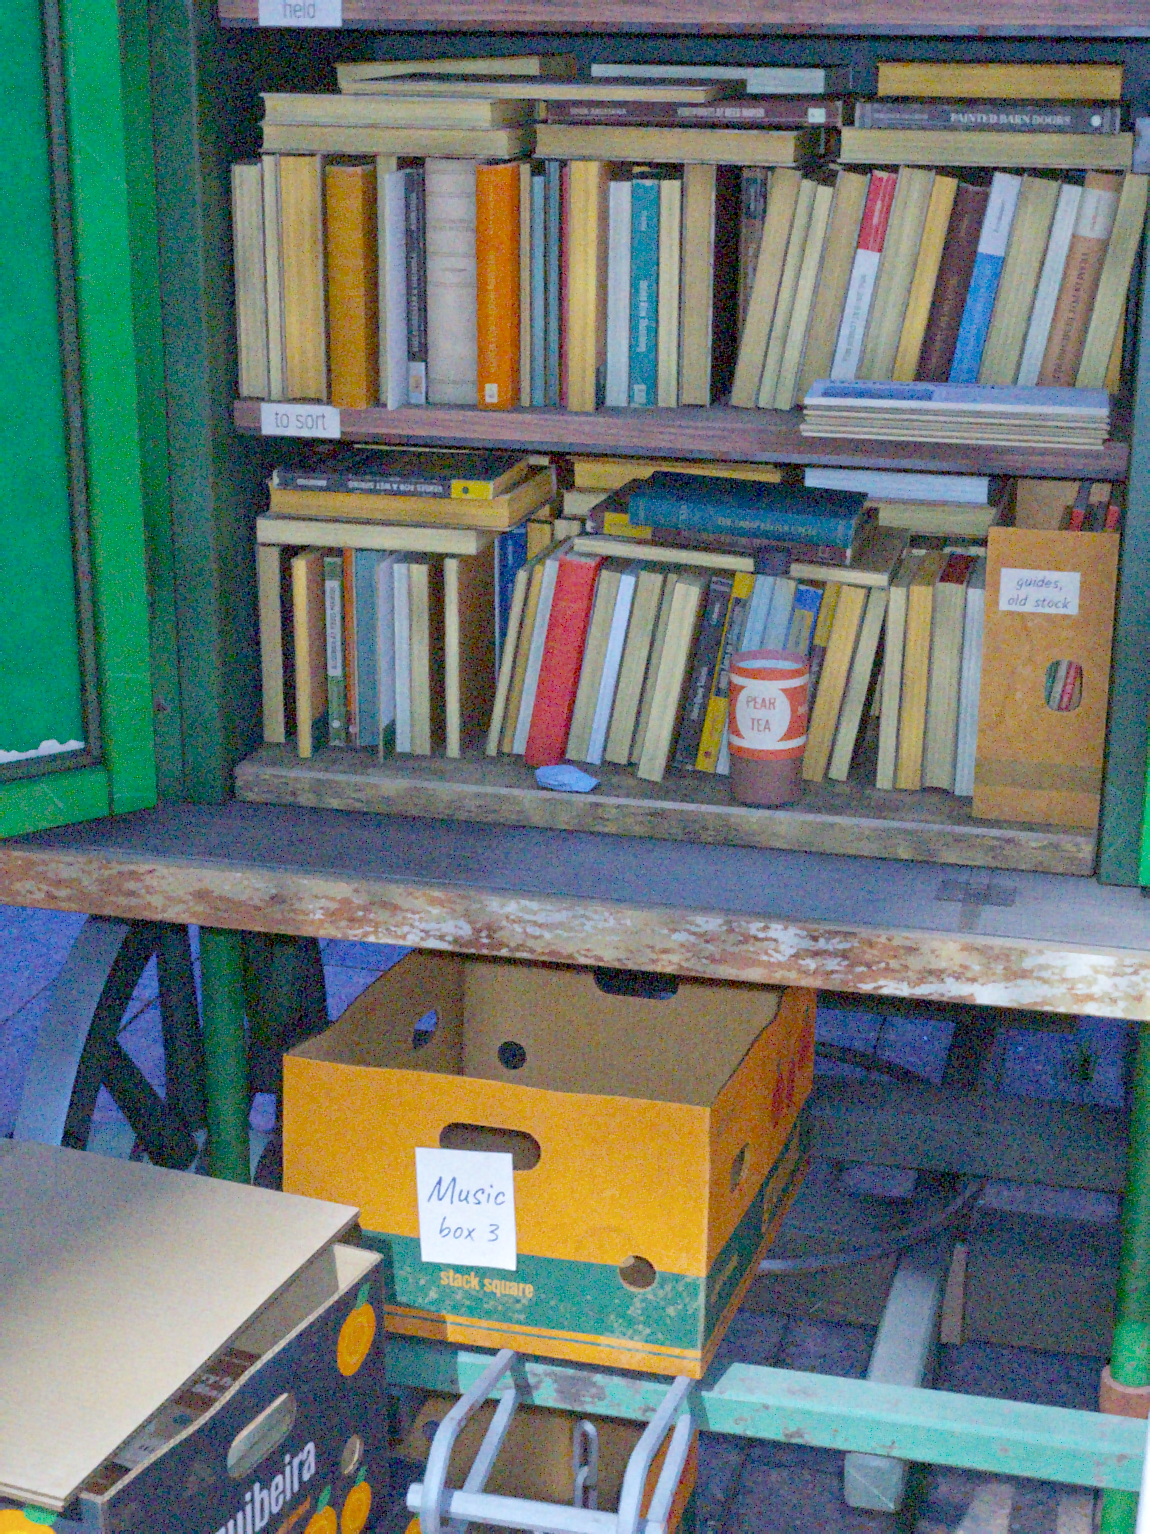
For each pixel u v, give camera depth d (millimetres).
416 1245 2147
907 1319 2326
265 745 2193
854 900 1927
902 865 2004
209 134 1982
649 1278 2271
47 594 2005
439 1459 1945
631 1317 2107
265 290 2053
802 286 2004
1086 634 1945
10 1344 1885
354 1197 2157
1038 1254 2560
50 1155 2186
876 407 1919
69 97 1888
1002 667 1970
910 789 2082
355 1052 2324
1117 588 2007
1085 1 1816
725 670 2091
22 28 1873
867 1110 2566
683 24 1896
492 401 2031
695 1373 2099
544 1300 2122
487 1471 2083
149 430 2051
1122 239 1933
